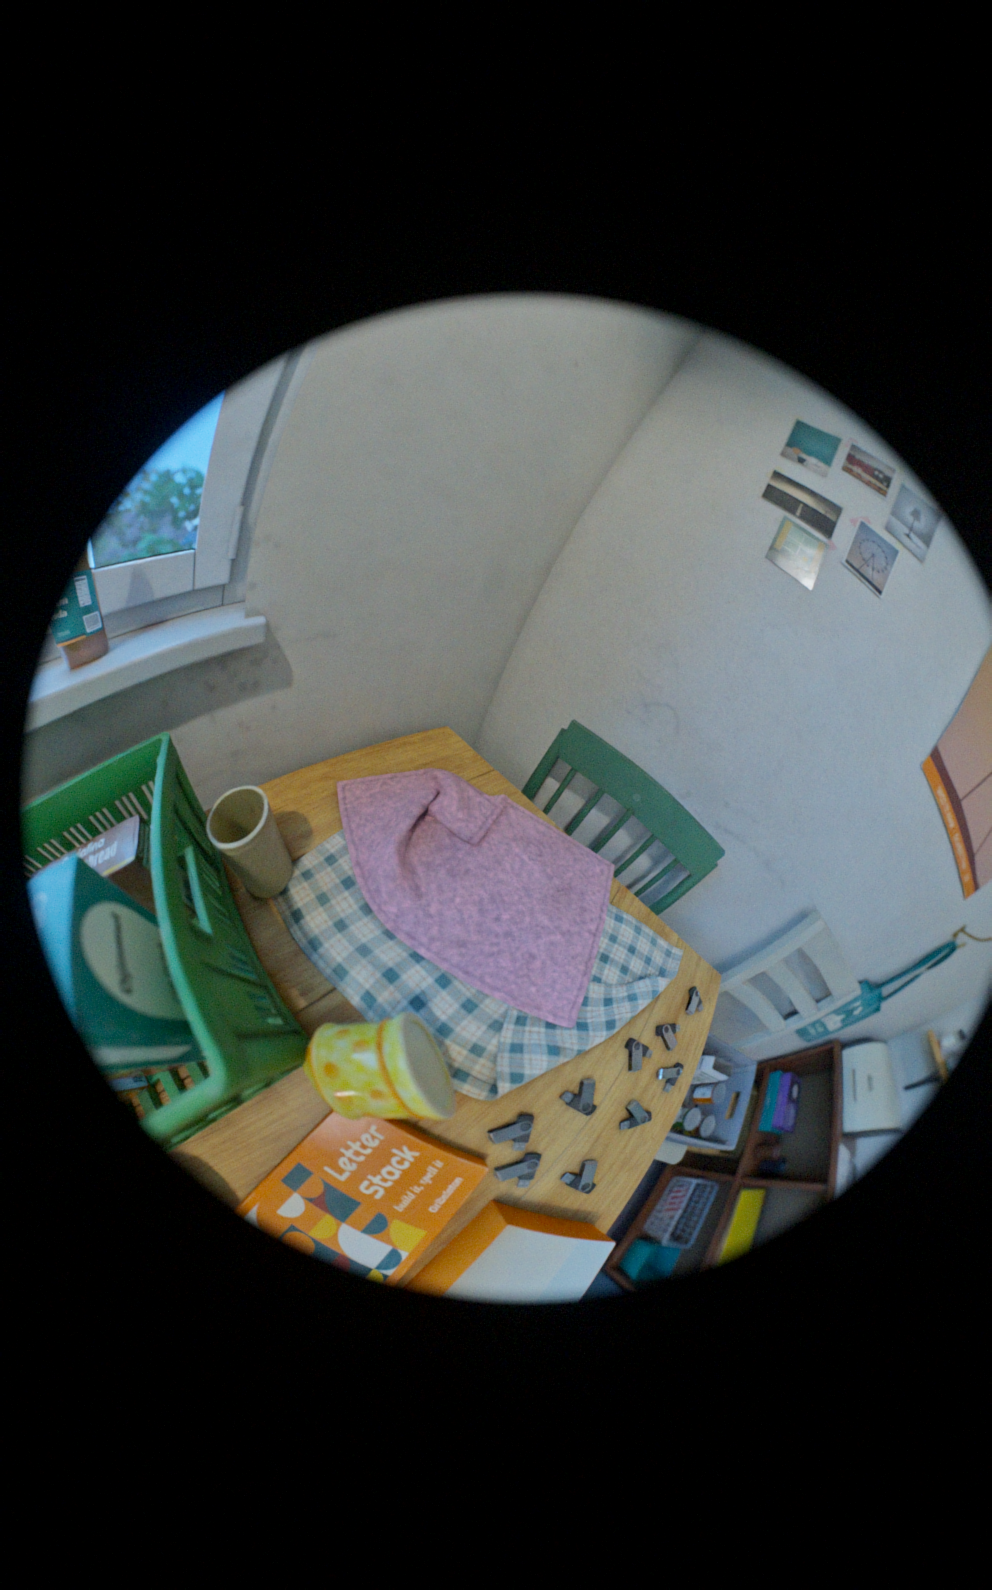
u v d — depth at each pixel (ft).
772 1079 1.017
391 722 1.555
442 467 0.488
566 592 1.510
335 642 0.899
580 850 1.498
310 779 1.077
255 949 0.495
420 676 1.478
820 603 0.565
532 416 0.341
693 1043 0.805
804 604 0.646
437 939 0.870
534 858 1.325
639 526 1.010
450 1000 0.734
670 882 1.817
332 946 0.673
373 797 1.177
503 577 1.304
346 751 1.402
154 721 0.278
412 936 0.837
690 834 1.400
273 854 0.614
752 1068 0.931
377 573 0.790
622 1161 0.296
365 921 0.803
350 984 0.618
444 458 0.447
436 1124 0.359
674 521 0.867
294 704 0.924
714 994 1.068
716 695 1.245
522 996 0.818
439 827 1.227
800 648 0.790
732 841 1.443
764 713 1.091
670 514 0.850
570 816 2.168
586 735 1.568
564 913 1.165
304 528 0.381
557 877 1.297
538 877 1.256
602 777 1.631
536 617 1.713
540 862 1.322
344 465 0.256
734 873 1.481
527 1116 0.449
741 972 1.307
